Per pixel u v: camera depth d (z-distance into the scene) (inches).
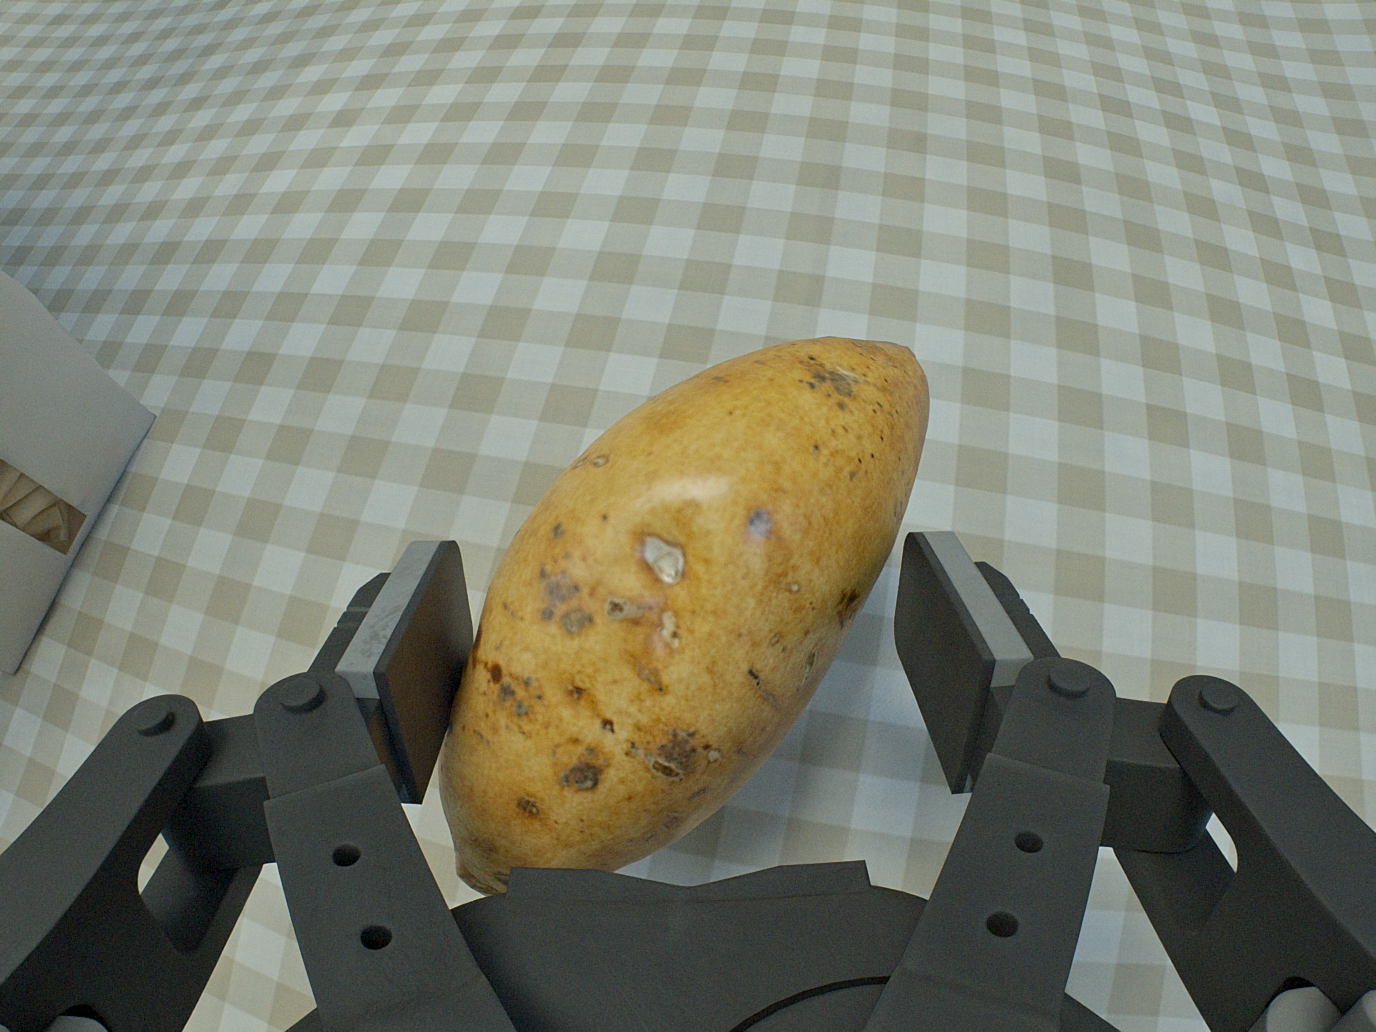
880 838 6.46
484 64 11.33
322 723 3.10
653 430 4.33
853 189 9.44
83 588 8.15
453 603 4.71
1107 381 8.06
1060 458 7.74
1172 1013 5.44
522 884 2.50
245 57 12.73
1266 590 6.92
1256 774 2.60
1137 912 5.88
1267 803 2.45
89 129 12.60
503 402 8.57
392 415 8.64
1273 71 10.29
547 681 4.11
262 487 8.44
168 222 10.76
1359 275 8.44
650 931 2.29
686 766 4.15
